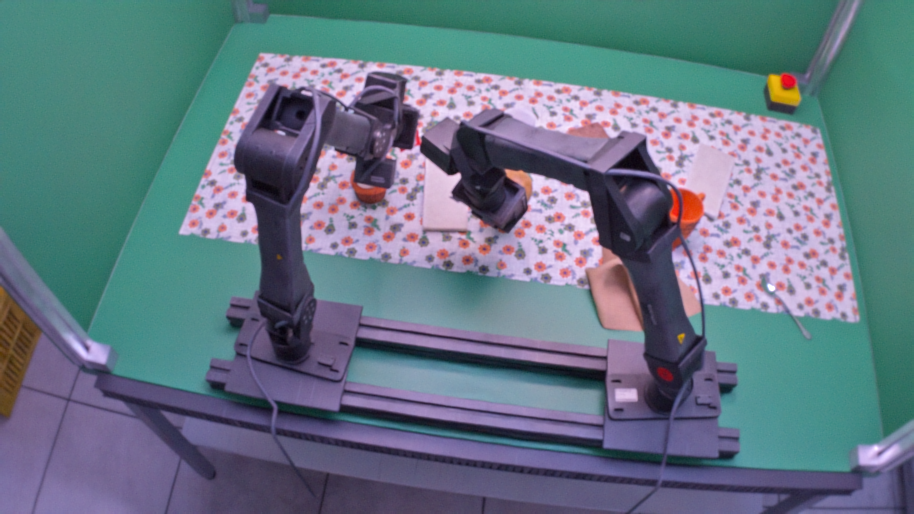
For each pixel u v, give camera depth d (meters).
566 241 1.276
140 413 1.317
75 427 1.800
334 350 1.085
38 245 0.967
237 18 1.605
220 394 1.095
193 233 1.268
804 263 1.261
